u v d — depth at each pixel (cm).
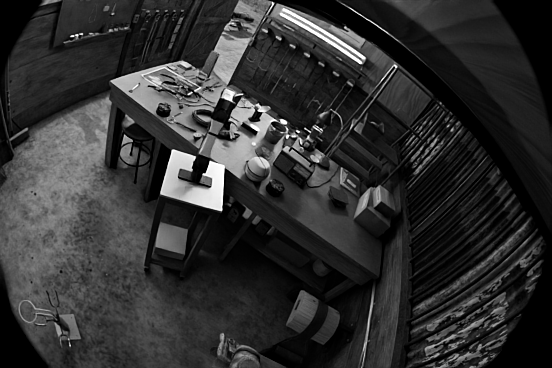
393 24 44.1
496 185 105.3
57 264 145.0
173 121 177.1
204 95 220.9
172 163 146.2
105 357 120.9
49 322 110.5
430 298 117.0
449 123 215.7
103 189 214.6
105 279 163.5
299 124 370.7
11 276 108.1
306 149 235.8
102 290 156.1
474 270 95.9
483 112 46.7
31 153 184.3
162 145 191.7
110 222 198.2
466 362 60.8
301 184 193.1
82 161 219.2
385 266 174.4
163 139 181.9
